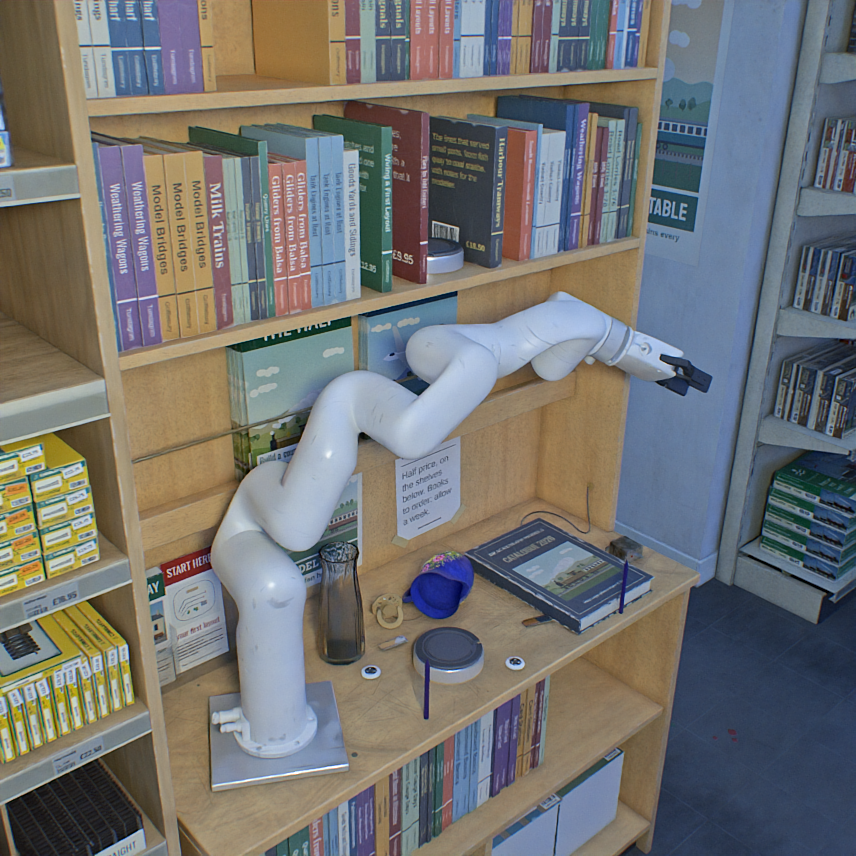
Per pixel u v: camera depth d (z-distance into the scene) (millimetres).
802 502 3064
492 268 1586
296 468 1323
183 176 1174
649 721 2059
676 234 2968
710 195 2847
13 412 953
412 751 1468
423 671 1615
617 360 1622
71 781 1306
